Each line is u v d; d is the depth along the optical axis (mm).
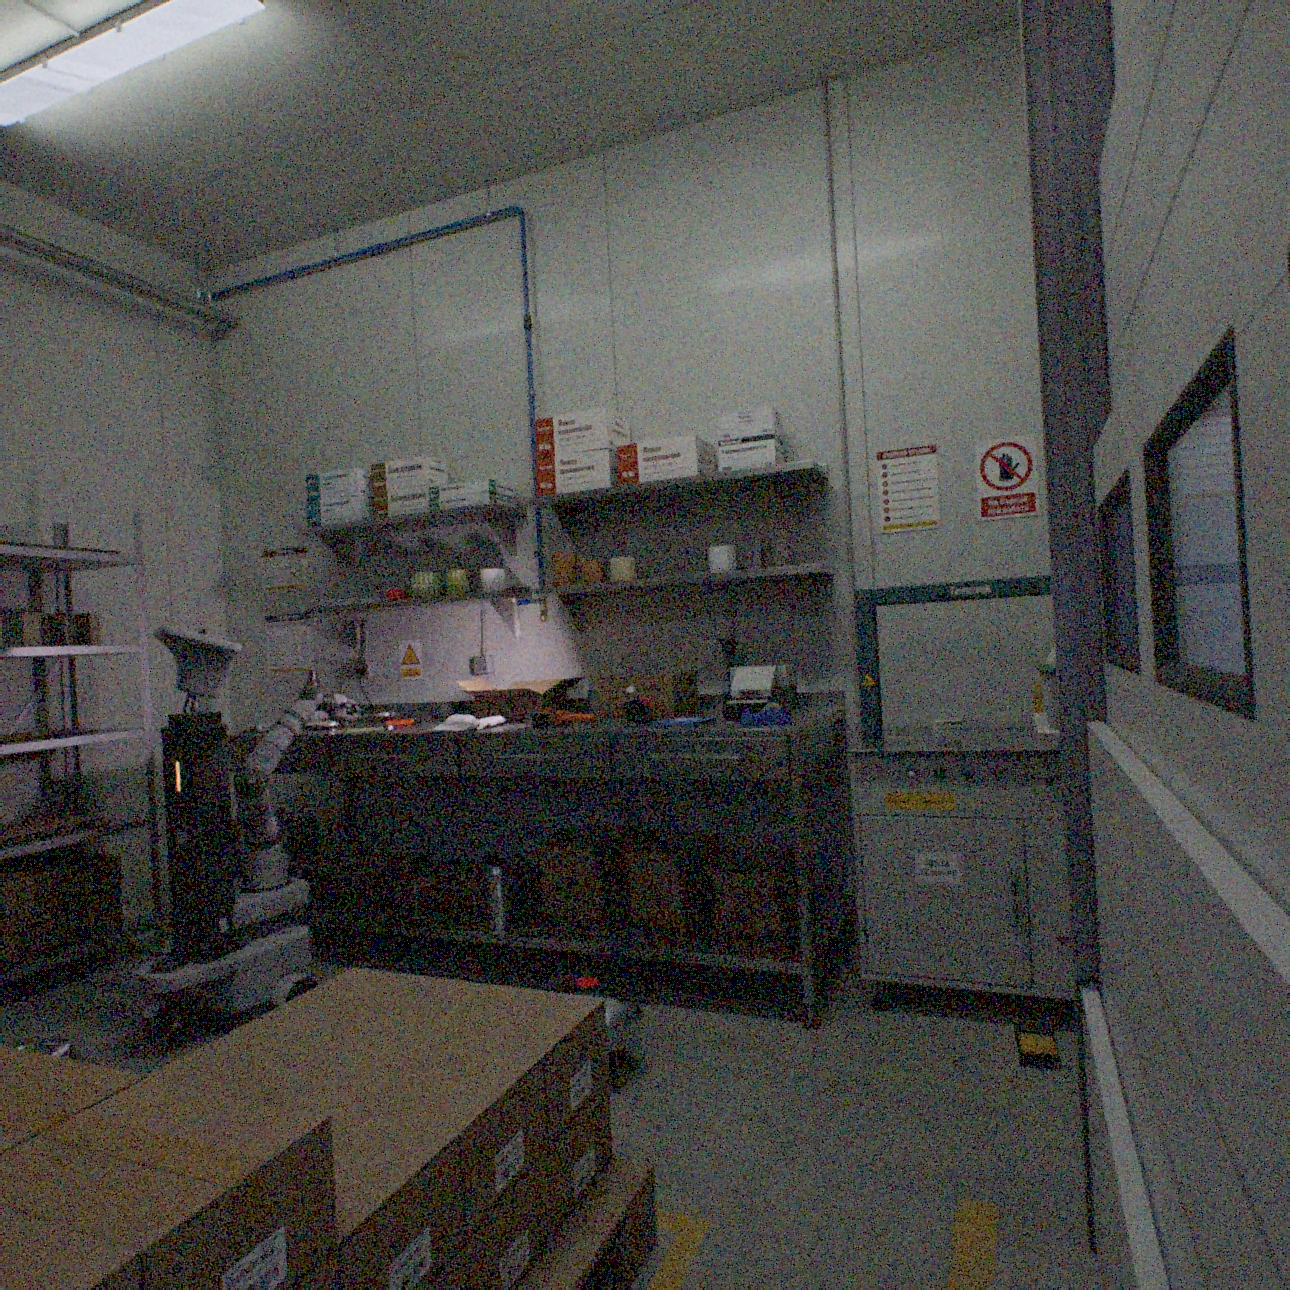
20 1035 2734
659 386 3439
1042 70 1574
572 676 3615
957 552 3013
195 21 2630
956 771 2463
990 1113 2004
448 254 3821
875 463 3116
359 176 3602
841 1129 1971
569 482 3331
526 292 3614
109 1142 973
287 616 4221
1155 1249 894
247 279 4290
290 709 2727
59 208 3704
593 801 3587
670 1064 2319
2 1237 818
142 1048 2592
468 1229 1237
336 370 4079
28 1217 847
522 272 3675
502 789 3760
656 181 3429
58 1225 833
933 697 3052
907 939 2523
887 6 2786
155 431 4070
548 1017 1597
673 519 3426
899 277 3073
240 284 4309
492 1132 1303
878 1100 2085
